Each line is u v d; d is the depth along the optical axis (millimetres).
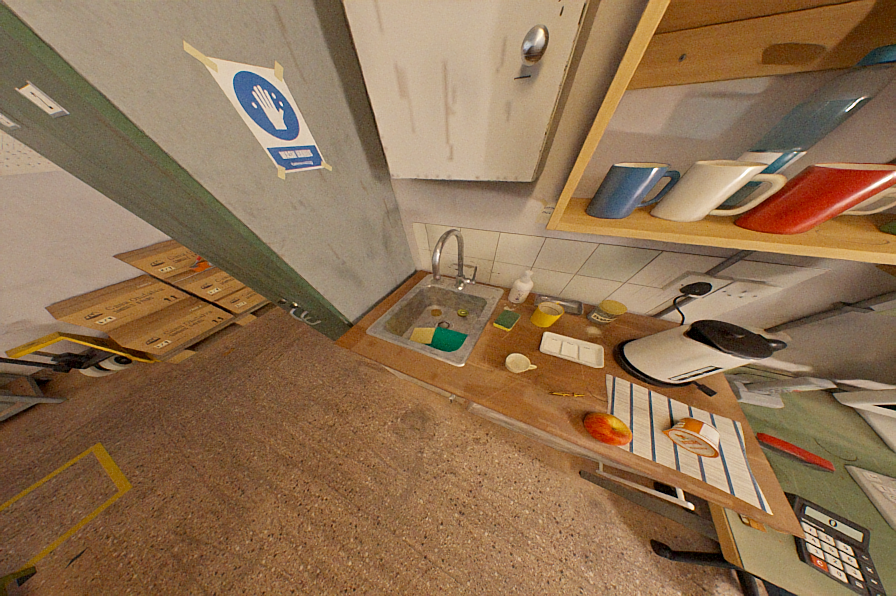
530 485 942
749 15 240
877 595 343
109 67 219
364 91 455
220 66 278
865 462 482
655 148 372
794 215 269
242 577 778
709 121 326
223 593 752
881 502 424
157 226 577
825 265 417
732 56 269
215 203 328
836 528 398
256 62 305
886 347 501
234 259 555
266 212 389
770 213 283
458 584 745
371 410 1230
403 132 399
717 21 251
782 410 574
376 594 736
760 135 318
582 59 323
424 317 938
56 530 896
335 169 469
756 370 667
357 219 578
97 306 1346
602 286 668
